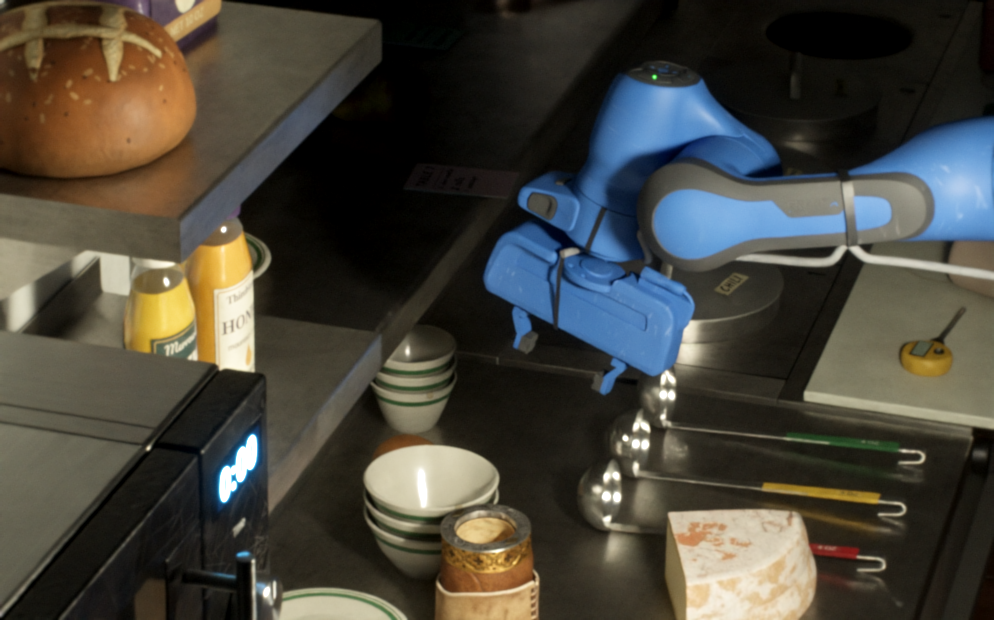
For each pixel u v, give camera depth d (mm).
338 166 3386
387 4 3891
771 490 3218
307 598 2909
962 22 4634
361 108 3487
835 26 4688
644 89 2639
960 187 2543
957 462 3307
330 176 3359
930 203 2539
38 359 1852
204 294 2380
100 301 2633
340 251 3172
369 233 3216
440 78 3649
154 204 2103
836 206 2544
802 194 2548
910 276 3725
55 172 2132
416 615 2985
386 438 3329
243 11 2475
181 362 1852
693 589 2909
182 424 1781
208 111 2267
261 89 2312
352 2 3896
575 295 2761
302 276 3112
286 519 3157
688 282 3628
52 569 1622
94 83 2121
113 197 2113
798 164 3993
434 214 3267
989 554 4451
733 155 2620
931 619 3393
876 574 3079
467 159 3414
